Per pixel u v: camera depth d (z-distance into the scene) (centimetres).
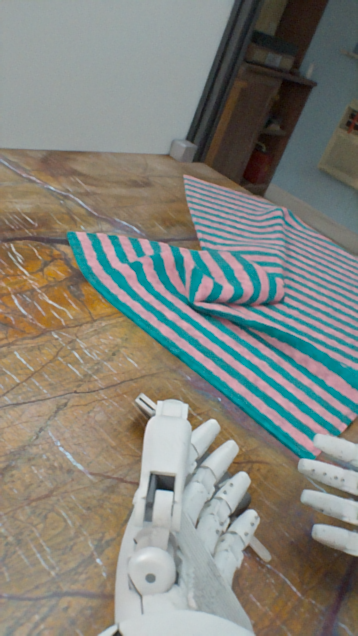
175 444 21.6
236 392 52.8
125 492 39.0
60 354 49.0
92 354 50.6
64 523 35.2
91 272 62.2
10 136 85.0
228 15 102.5
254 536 39.6
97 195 82.6
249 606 34.8
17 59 78.2
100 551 34.5
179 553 21.9
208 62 106.3
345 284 86.3
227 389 52.7
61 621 30.1
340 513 37.2
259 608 35.0
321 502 37.0
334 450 38.2
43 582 31.6
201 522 30.8
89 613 31.0
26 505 35.4
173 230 81.5
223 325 62.6
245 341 61.3
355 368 64.9
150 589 19.6
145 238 75.7
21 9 74.3
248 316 66.4
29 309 53.0
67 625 30.1
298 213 354.2
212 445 46.1
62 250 64.9
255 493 43.2
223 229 87.9
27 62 79.6
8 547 32.6
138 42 91.6
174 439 21.7
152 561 19.5
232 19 102.2
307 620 35.4
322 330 70.2
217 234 85.2
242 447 47.1
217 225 88.5
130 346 53.7
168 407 24.7
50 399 44.0
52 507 35.9
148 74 97.3
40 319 52.3
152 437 21.8
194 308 62.3
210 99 109.0
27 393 43.7
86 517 36.2
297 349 60.5
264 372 57.4
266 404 52.8
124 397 47.3
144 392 48.7
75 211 75.2
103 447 41.7
